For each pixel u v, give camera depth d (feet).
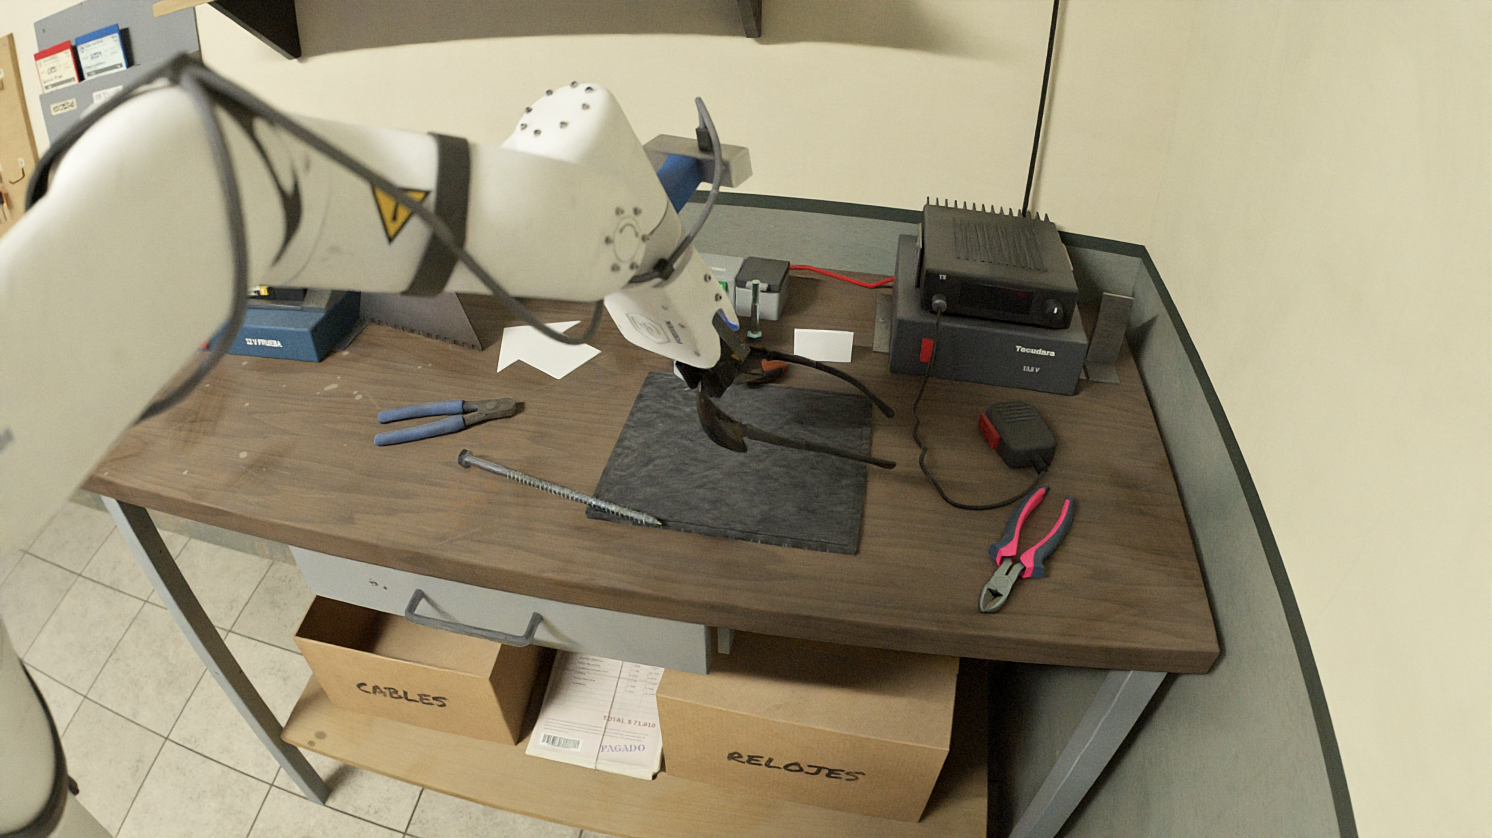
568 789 3.982
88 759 4.322
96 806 4.053
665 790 4.016
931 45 3.028
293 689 5.130
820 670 3.712
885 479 2.653
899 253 3.352
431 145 1.196
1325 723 1.561
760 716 3.516
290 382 2.985
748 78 3.237
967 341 2.964
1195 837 2.096
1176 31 2.771
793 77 3.208
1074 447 2.805
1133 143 3.119
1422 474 1.338
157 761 4.462
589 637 2.548
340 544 2.395
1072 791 2.857
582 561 2.346
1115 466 2.732
